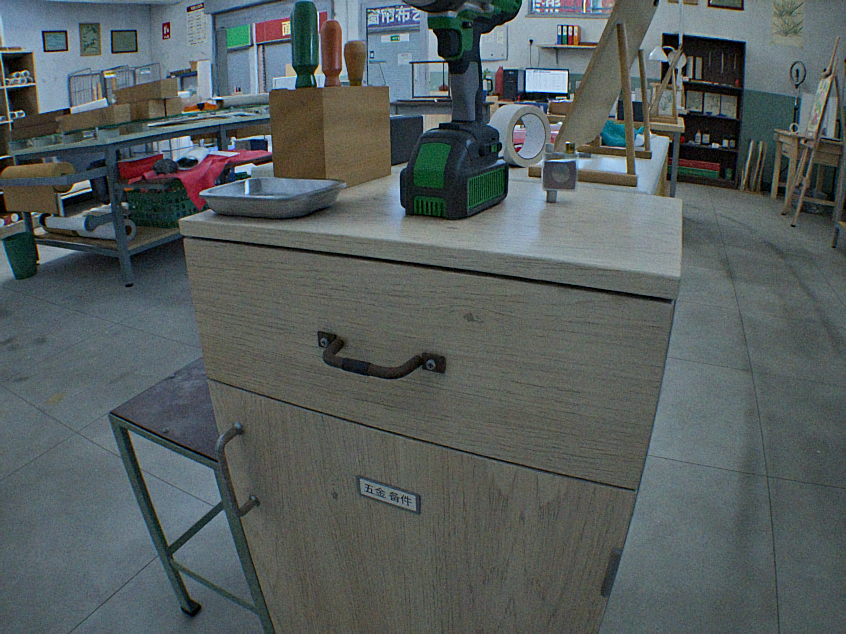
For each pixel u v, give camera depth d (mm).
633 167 693
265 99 3394
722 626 834
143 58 8164
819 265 2890
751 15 4802
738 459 1293
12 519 1034
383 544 525
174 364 1797
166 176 2249
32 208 2410
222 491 641
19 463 1228
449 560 495
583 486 405
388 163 677
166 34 8011
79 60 7014
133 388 1637
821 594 858
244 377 520
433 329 410
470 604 508
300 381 488
